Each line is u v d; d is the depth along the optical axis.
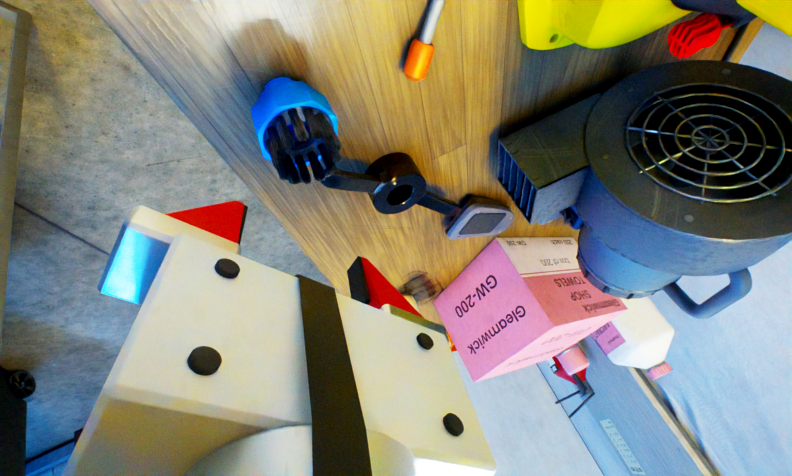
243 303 0.098
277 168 0.271
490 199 0.552
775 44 0.516
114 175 1.336
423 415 0.105
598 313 0.671
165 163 1.375
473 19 0.323
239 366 0.083
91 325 1.914
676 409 1.155
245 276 0.106
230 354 0.084
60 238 1.451
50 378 2.134
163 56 0.256
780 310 0.685
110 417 0.068
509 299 0.650
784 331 0.696
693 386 1.025
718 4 0.217
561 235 0.785
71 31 0.983
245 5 0.251
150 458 0.076
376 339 0.118
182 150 1.361
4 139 0.696
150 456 0.076
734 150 0.437
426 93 0.365
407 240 0.565
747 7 0.208
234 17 0.254
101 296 1.780
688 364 1.003
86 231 1.471
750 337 0.773
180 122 1.279
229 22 0.255
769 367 0.762
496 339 0.672
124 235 0.108
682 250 0.366
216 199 1.592
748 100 0.399
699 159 0.370
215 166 1.465
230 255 0.109
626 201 0.368
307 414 0.084
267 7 0.257
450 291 0.756
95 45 1.026
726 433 0.982
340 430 0.077
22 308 1.652
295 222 0.438
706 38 0.239
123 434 0.071
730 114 0.454
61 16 0.953
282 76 0.298
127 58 1.077
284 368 0.090
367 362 0.108
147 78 1.136
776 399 0.780
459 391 0.123
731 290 0.425
